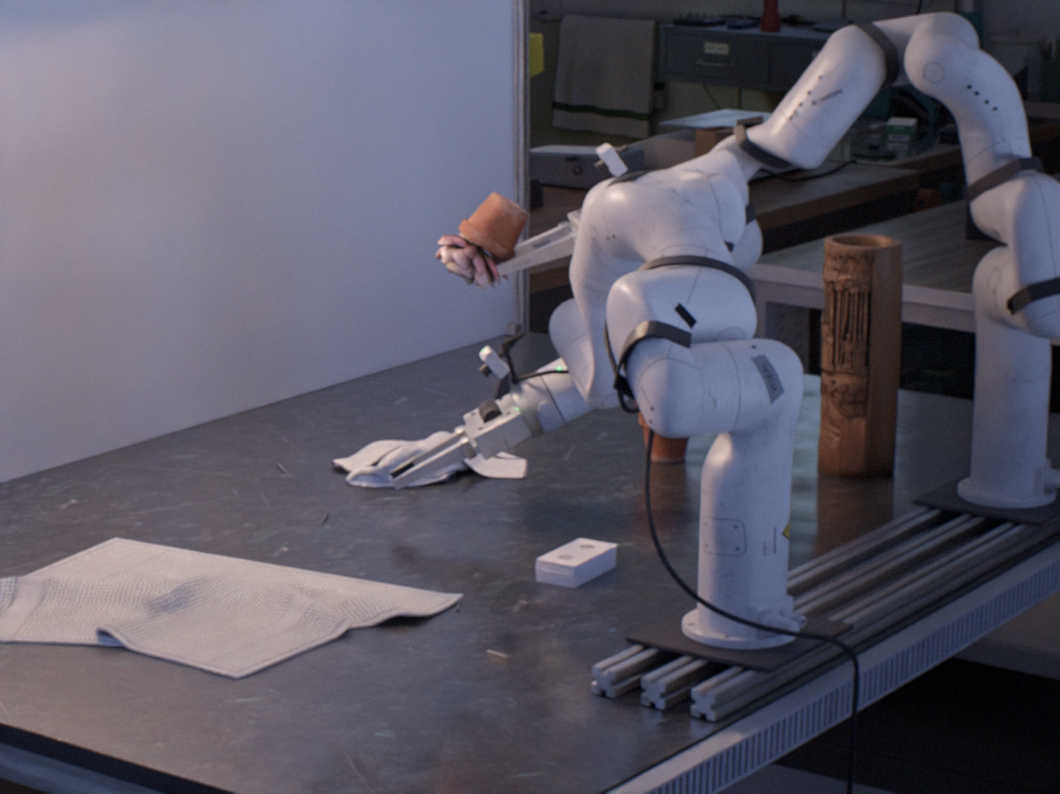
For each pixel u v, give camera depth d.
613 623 3.113
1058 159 6.748
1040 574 3.275
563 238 3.421
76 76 3.754
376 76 4.240
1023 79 5.502
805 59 7.257
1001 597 3.193
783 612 2.910
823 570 3.184
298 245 4.153
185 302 3.980
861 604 3.052
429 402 4.142
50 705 2.894
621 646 3.035
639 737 2.759
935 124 6.968
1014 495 3.394
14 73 3.666
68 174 3.768
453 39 4.374
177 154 3.926
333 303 4.234
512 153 4.534
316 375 4.226
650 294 2.906
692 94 7.929
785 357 2.872
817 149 3.388
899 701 5.350
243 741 2.780
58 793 2.824
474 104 4.438
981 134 3.300
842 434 3.669
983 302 3.380
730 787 4.324
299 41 4.093
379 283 4.313
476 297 4.511
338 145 4.193
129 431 3.928
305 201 4.152
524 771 2.679
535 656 3.011
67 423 3.831
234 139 4.013
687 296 2.916
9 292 3.714
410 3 4.280
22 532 3.519
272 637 3.086
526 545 3.417
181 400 4.002
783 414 2.865
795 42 7.269
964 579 3.203
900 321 3.654
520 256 3.423
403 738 2.777
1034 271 3.258
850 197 5.654
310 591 3.195
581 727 2.792
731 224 3.103
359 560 3.373
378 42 4.233
